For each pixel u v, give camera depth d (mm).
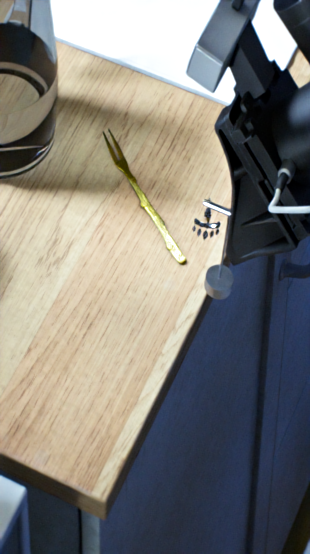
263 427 1880
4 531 1191
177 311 1440
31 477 1339
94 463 1334
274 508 2068
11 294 1450
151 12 1692
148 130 1586
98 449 1343
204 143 1576
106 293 1452
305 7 1117
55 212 1514
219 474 1761
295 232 1214
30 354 1406
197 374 1568
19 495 1210
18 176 1544
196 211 1518
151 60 1644
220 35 1175
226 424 1734
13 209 1516
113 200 1525
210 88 1173
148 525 1532
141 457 1423
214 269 1327
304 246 1854
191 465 1633
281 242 1245
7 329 1424
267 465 1957
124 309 1440
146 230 1501
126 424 1360
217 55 1162
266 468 1955
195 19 1686
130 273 1468
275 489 2043
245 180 1240
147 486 1495
